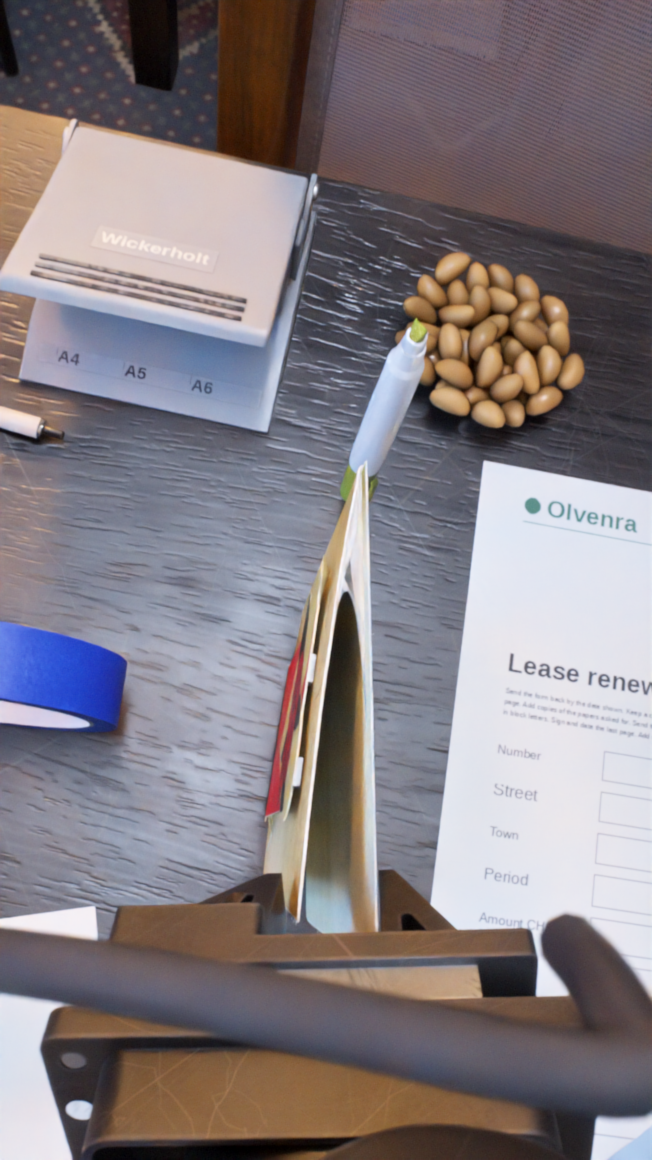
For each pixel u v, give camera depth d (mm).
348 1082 178
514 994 202
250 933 206
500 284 457
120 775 407
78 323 441
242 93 561
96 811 402
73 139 421
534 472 458
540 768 424
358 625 258
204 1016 79
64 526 430
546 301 455
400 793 416
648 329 484
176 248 393
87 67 1346
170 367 444
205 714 416
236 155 614
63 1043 187
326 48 526
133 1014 82
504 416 433
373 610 435
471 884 409
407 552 443
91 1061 189
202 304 376
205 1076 181
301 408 455
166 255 389
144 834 402
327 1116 173
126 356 443
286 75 536
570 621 442
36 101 1325
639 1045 69
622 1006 73
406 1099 174
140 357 443
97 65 1349
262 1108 175
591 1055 69
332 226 480
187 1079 181
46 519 430
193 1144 171
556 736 429
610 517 456
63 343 441
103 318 443
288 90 546
